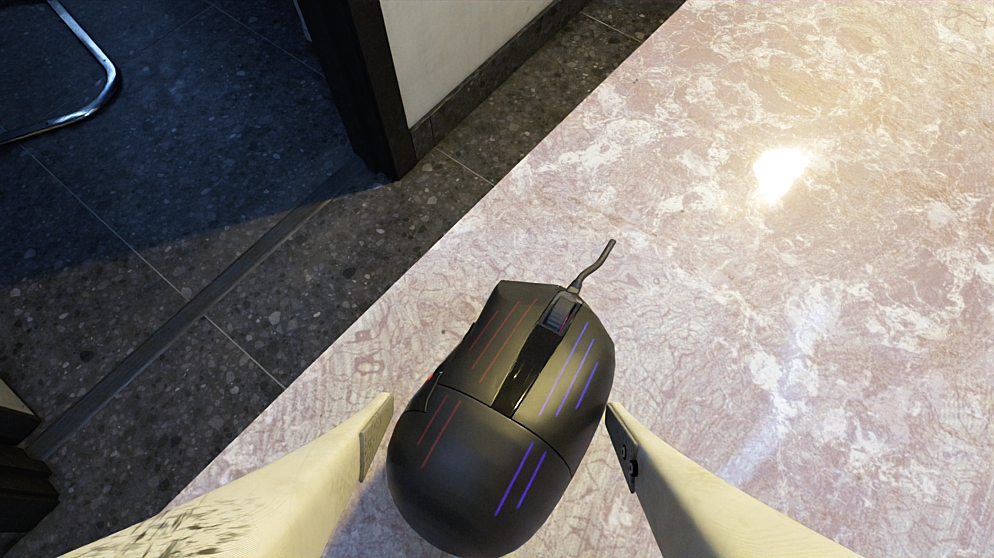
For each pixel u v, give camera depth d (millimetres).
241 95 1314
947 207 306
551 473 152
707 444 247
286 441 248
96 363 1008
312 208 1162
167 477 917
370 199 1175
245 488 99
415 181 1197
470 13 1078
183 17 1444
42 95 1318
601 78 1338
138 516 889
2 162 1224
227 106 1298
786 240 296
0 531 827
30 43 1403
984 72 355
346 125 1138
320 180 1198
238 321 1046
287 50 1385
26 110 1296
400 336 271
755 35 370
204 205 1169
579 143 327
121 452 935
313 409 255
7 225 1146
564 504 236
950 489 238
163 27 1427
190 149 1239
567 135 330
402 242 1126
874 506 235
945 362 265
